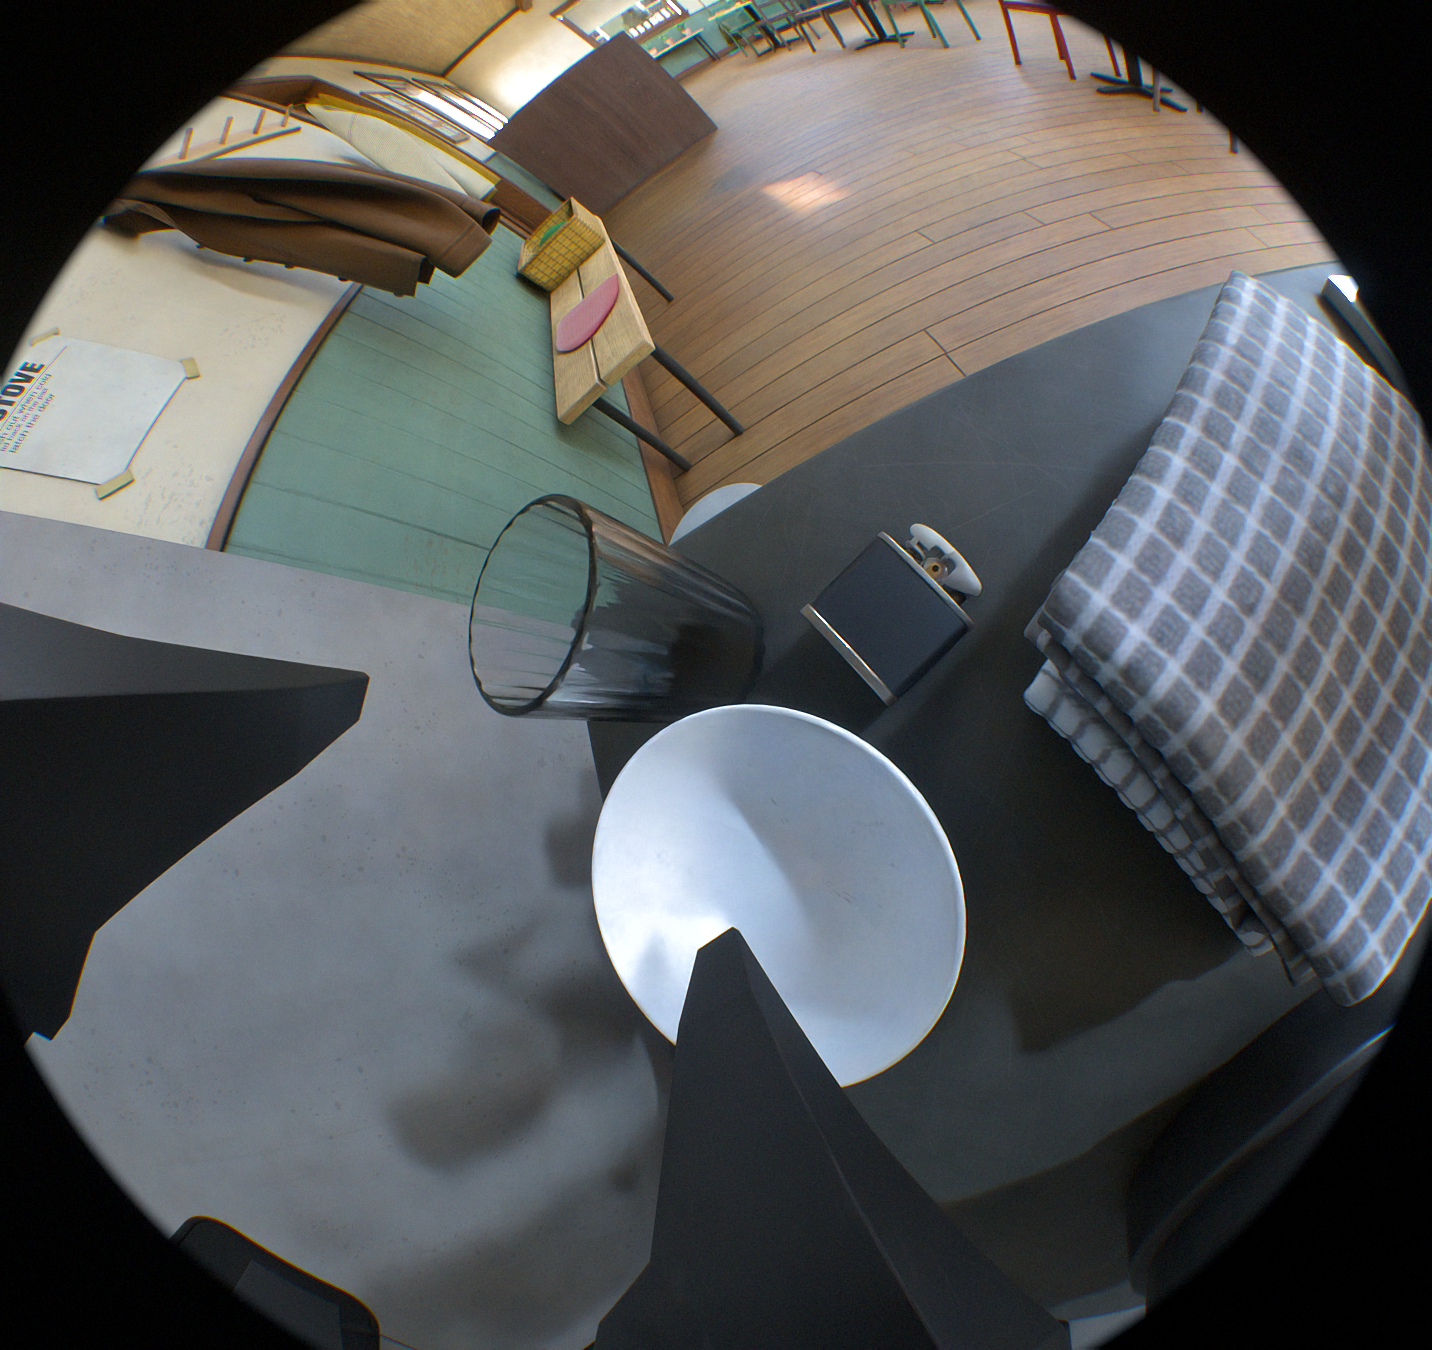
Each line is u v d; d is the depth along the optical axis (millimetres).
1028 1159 82
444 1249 129
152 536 184
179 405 194
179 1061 82
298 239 230
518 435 693
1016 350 642
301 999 189
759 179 1136
